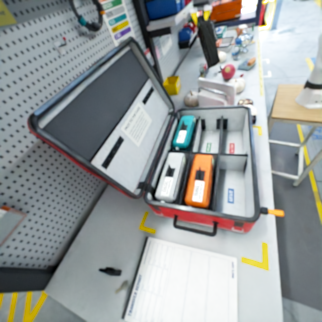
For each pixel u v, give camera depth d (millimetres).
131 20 826
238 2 1782
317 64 837
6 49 397
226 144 706
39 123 305
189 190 471
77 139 358
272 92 2313
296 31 3519
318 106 936
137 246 528
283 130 1810
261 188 557
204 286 415
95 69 394
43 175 508
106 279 487
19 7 411
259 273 415
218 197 558
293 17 4139
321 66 824
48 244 547
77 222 716
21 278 447
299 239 1139
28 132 459
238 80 936
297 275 1023
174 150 650
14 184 441
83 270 518
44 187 515
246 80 1037
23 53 429
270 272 411
